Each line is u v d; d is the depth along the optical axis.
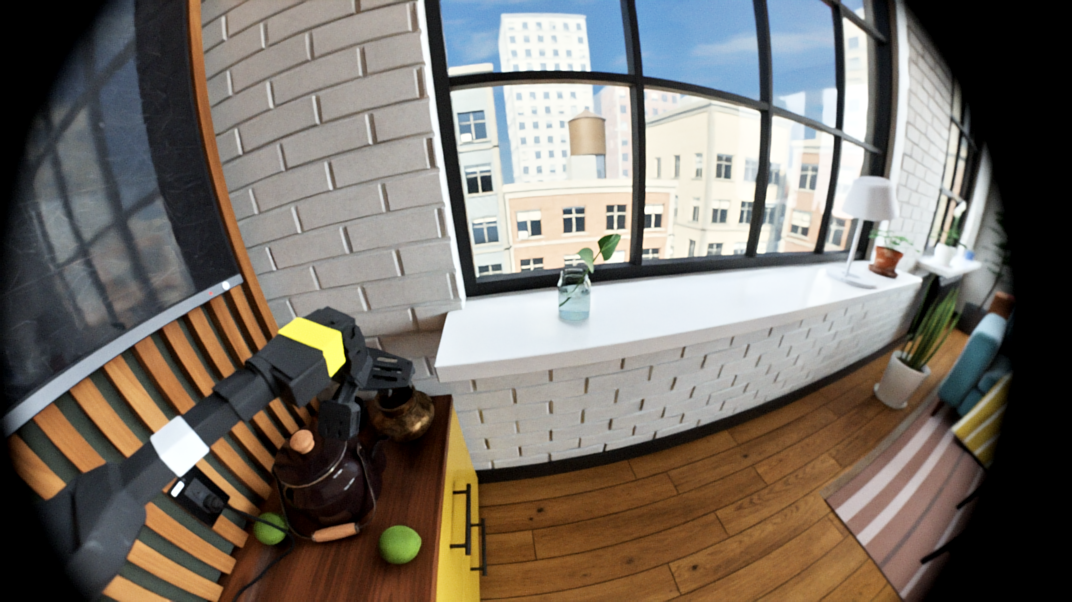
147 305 0.213
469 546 0.433
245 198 0.464
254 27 0.290
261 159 0.432
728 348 0.784
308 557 0.320
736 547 0.568
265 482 0.445
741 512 0.666
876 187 0.375
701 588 0.499
